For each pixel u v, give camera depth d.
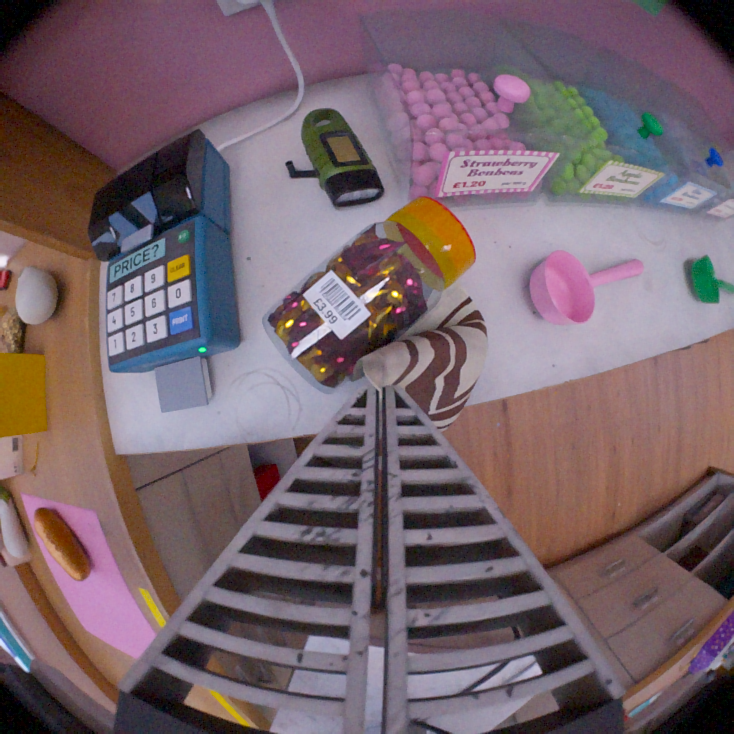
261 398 0.274
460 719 0.208
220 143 0.286
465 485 0.064
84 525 0.278
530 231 0.255
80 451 0.277
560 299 0.248
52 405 0.284
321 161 0.236
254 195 0.279
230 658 0.343
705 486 0.869
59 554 0.233
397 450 0.073
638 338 0.242
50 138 0.149
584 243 0.249
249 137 0.282
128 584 0.271
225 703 0.259
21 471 0.293
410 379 0.127
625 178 0.176
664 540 0.897
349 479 0.066
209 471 0.518
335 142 0.237
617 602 0.605
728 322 0.220
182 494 0.422
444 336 0.167
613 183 0.190
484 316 0.258
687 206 0.195
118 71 0.138
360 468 0.075
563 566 1.044
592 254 0.248
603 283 0.223
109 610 0.278
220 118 0.287
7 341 0.264
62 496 0.283
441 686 0.214
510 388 0.255
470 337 0.193
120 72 0.141
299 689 0.229
